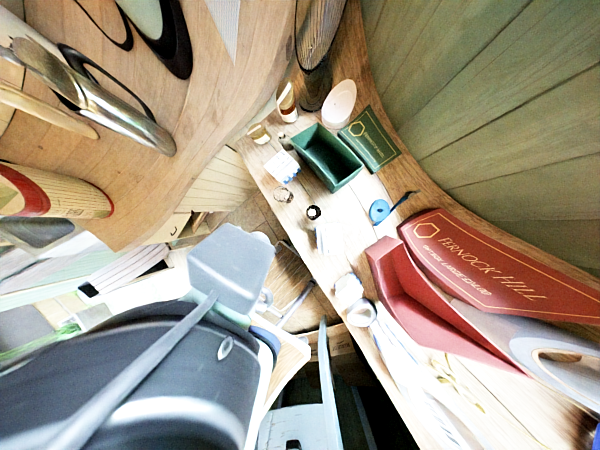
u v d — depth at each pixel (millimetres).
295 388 1242
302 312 1379
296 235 414
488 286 275
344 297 313
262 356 282
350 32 311
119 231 674
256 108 383
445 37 235
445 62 237
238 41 358
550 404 317
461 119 239
